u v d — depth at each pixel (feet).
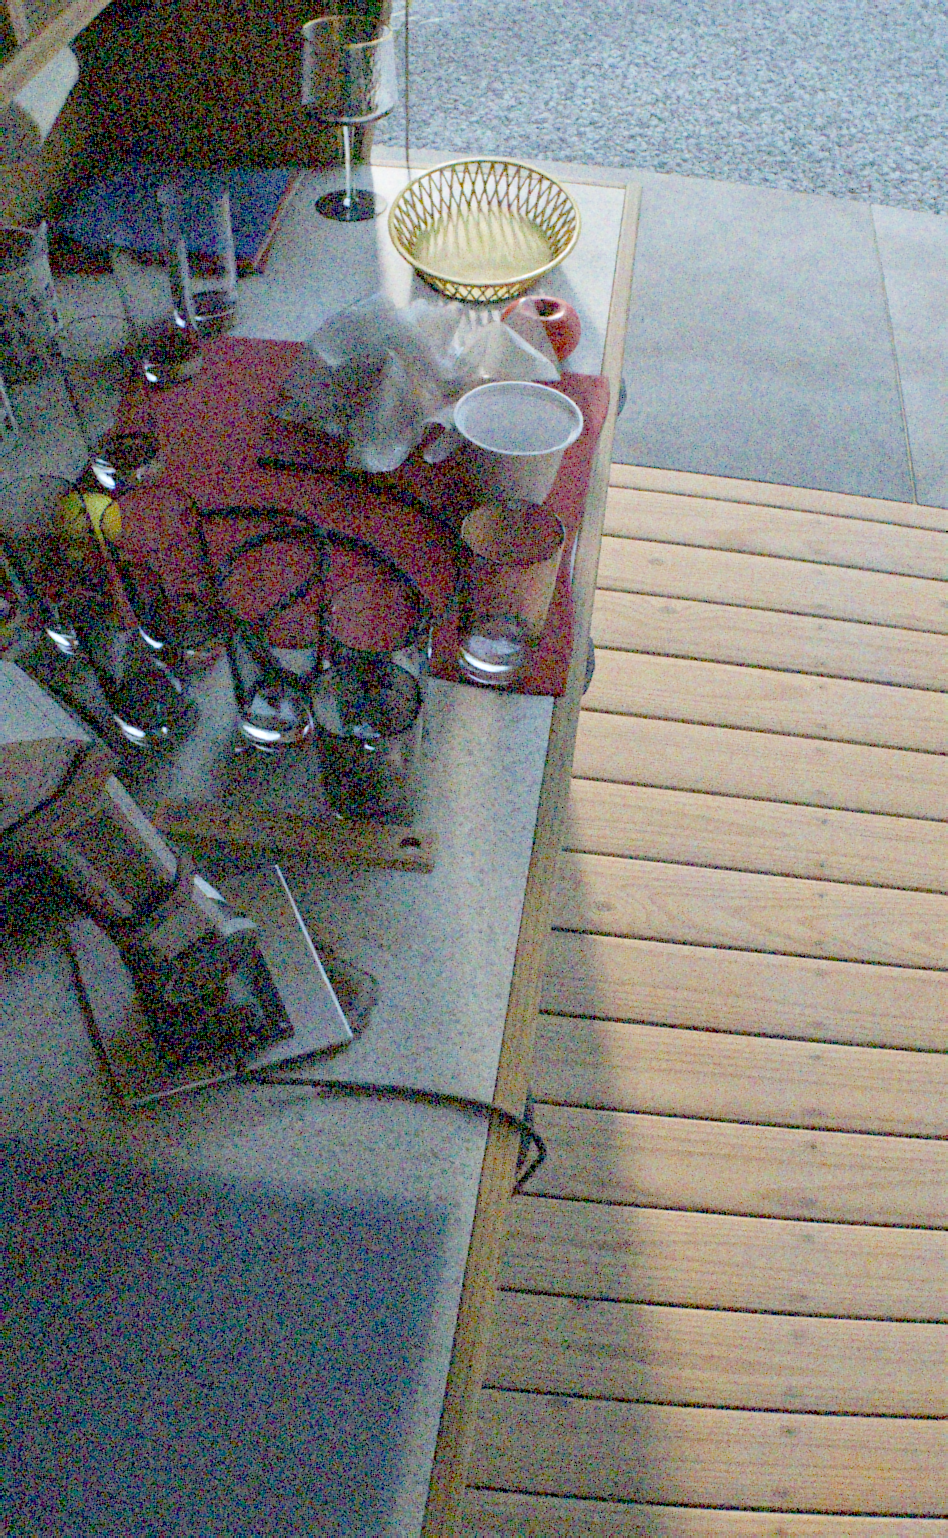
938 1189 4.989
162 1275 2.020
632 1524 4.190
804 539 7.049
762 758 6.184
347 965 2.396
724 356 7.977
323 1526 1.790
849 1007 5.455
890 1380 4.526
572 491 3.132
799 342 8.121
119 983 2.310
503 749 2.688
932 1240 4.861
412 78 10.224
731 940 5.622
